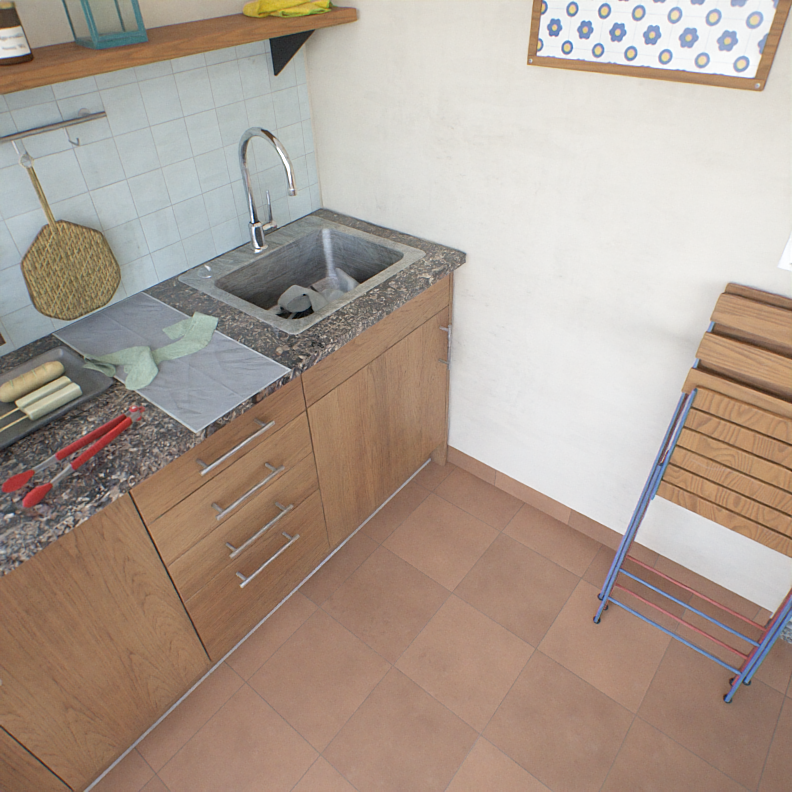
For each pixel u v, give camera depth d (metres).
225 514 1.310
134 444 1.130
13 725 1.127
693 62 1.124
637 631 1.751
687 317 1.401
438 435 2.141
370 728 1.568
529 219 1.537
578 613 1.803
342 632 1.782
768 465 1.290
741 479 1.343
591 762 1.487
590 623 1.776
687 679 1.637
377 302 1.509
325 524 1.766
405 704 1.613
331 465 1.656
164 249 1.602
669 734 1.530
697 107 1.166
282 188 1.840
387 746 1.533
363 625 1.797
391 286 1.571
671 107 1.195
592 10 1.188
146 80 1.392
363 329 1.455
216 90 1.540
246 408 1.237
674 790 1.432
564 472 1.938
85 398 1.211
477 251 1.699
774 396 1.251
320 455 1.593
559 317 1.635
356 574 1.936
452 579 1.910
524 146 1.441
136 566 1.220
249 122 1.656
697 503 1.442
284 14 1.428
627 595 1.843
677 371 1.490
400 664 1.699
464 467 2.273
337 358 1.484
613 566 1.653
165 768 1.509
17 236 1.305
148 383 1.273
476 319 1.837
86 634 1.184
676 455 1.422
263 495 1.464
